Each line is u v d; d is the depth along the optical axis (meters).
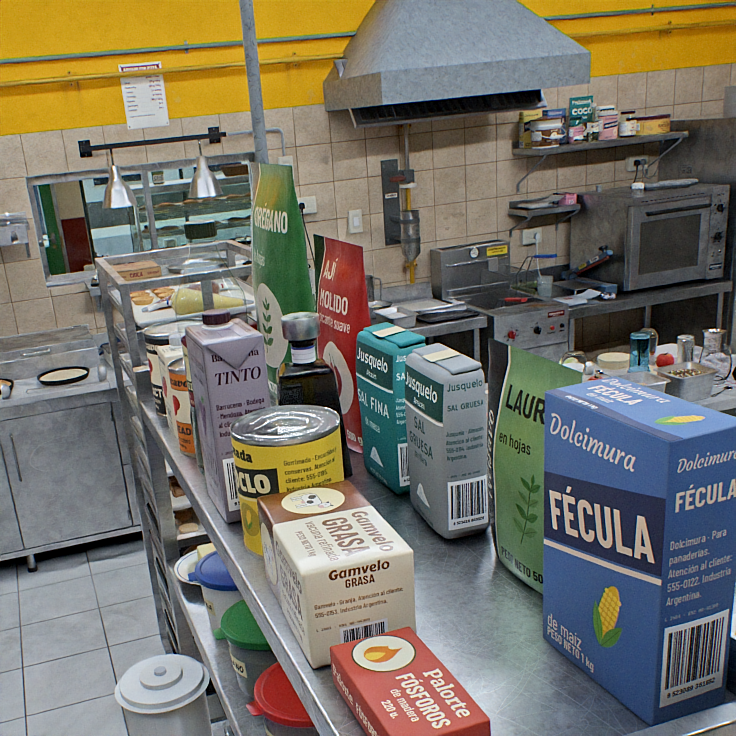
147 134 4.487
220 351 0.832
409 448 0.855
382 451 0.919
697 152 5.087
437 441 0.781
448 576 0.753
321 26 4.578
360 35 4.521
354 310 0.970
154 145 4.514
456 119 4.947
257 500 0.745
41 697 3.367
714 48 5.291
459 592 0.727
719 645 0.548
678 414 0.521
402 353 0.864
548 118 4.820
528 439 0.679
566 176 5.261
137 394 1.343
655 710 0.547
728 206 4.947
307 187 4.817
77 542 4.321
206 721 1.362
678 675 0.543
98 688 3.386
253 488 0.787
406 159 4.677
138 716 1.312
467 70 4.082
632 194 4.814
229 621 1.073
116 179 4.360
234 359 0.838
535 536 0.693
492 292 5.150
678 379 3.037
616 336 5.728
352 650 0.610
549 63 4.189
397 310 4.705
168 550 1.435
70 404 4.094
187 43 4.412
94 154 4.442
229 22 4.440
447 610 0.703
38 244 4.498
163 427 1.206
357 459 1.026
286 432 0.788
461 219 5.147
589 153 5.258
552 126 4.835
